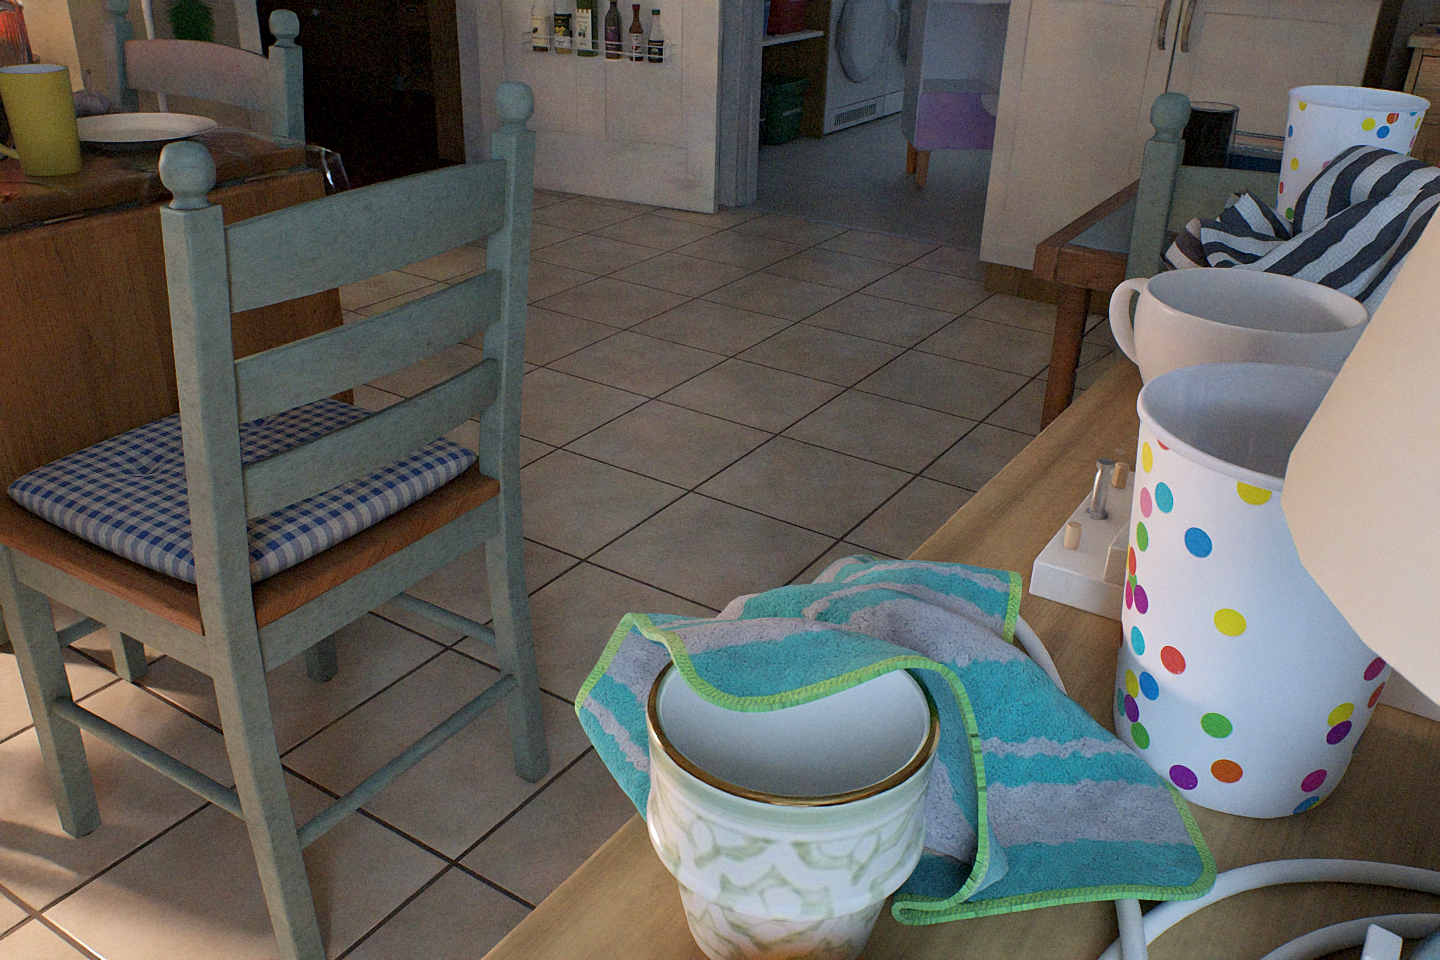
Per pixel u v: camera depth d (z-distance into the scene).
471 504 1.423
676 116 4.229
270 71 1.783
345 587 1.288
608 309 3.394
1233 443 0.390
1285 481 0.213
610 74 4.278
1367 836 0.357
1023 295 3.582
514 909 1.453
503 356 1.380
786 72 5.563
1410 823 0.363
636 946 0.313
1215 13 3.001
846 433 2.698
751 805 0.265
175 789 1.621
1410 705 0.409
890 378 2.996
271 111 1.803
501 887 1.485
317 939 1.350
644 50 4.183
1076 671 0.427
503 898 1.468
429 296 1.234
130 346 1.488
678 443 2.627
